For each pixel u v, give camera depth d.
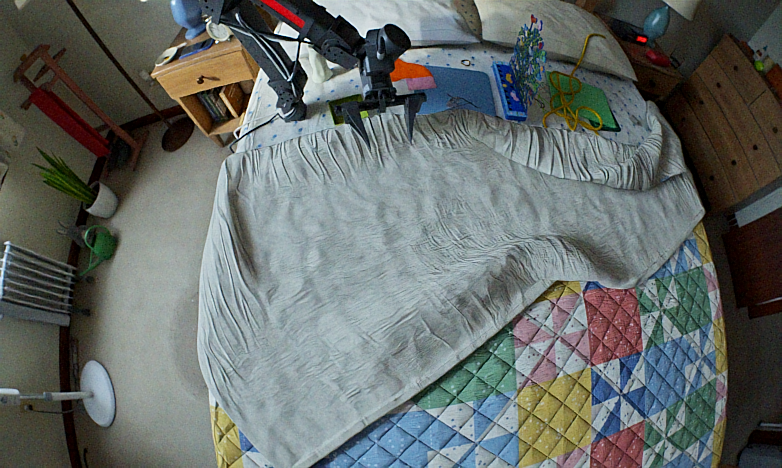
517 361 0.465
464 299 0.458
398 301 0.468
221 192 0.558
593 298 0.503
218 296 0.480
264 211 0.558
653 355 0.448
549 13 0.699
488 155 0.605
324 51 0.448
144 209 1.238
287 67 0.485
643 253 0.526
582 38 0.677
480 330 0.476
